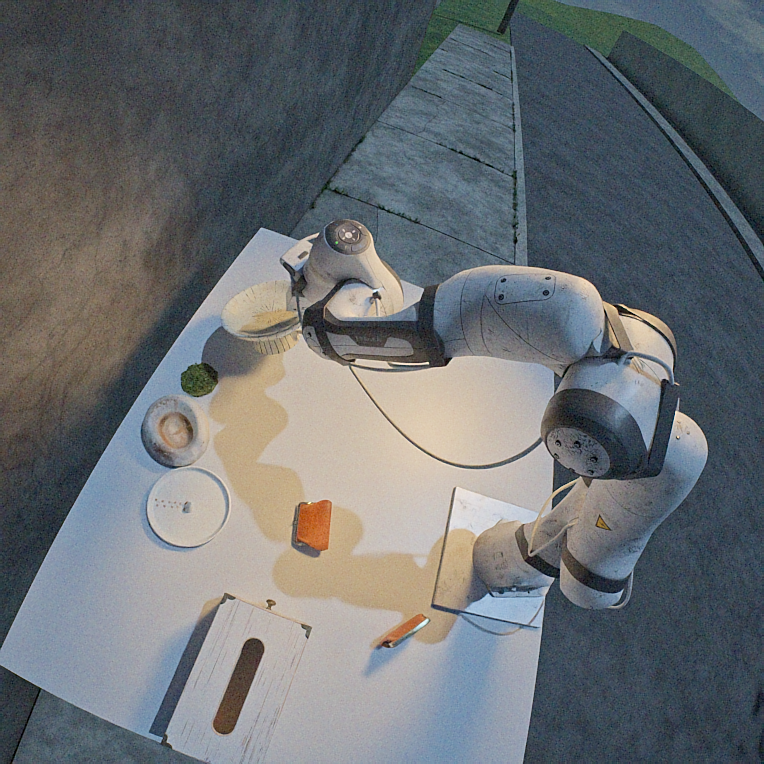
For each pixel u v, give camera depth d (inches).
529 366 47.84
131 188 32.35
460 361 45.04
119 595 24.35
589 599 19.39
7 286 22.53
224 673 20.59
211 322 38.72
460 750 24.48
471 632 29.87
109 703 20.32
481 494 36.99
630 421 12.58
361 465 35.34
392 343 18.95
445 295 17.40
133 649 22.76
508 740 25.52
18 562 31.03
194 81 33.50
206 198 47.62
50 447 33.14
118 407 44.84
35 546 33.62
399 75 149.67
